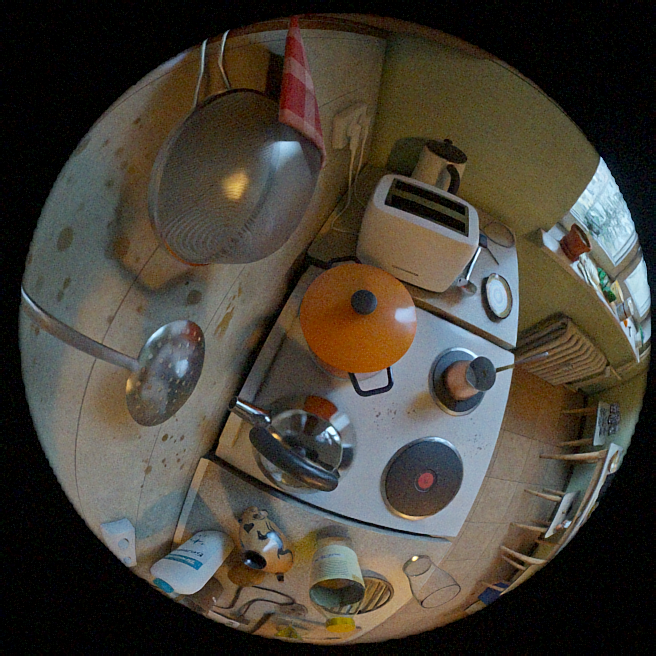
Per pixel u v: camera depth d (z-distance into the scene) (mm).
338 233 598
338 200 618
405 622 609
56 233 57
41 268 52
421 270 481
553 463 1108
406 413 471
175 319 231
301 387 483
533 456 1148
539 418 1246
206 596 186
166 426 263
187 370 183
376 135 617
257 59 115
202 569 192
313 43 142
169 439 276
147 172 116
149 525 221
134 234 136
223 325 338
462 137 491
